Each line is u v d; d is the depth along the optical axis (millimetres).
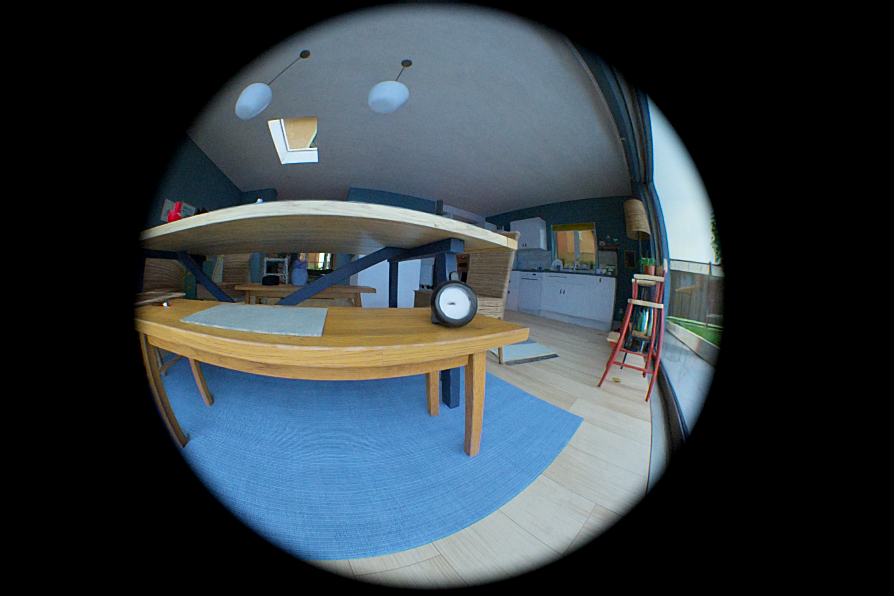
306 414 488
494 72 545
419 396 797
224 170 968
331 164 2399
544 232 3475
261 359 162
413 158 2521
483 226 4680
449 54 403
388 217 468
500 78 607
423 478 316
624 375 626
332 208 395
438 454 427
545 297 3095
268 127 803
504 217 4680
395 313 488
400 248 974
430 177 3222
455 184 3446
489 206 4413
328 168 2516
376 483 271
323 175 2739
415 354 270
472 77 683
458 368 712
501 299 1117
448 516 168
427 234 630
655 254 713
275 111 606
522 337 389
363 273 2418
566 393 697
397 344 262
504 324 431
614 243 1925
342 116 1225
